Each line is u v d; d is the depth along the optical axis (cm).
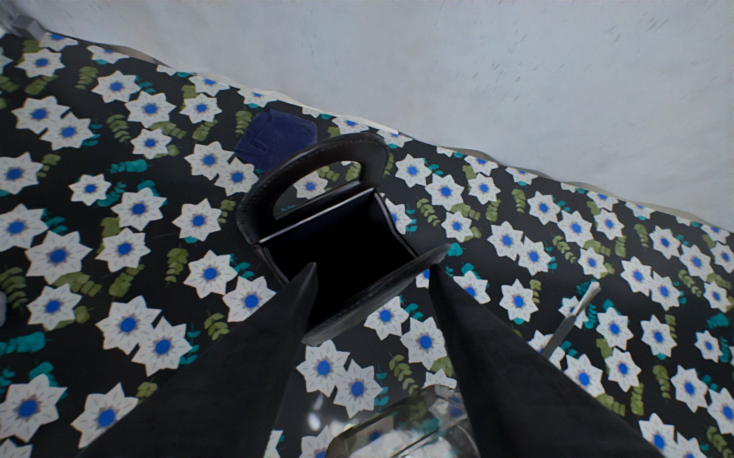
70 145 51.0
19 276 43.4
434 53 46.3
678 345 57.8
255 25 49.0
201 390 7.2
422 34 44.2
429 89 52.2
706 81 41.3
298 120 56.5
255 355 8.4
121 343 42.7
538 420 6.5
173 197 51.0
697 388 55.5
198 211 50.9
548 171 65.8
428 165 62.2
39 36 56.4
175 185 51.8
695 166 55.6
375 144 16.6
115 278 45.4
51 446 37.8
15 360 40.1
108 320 43.4
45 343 41.3
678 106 45.4
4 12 53.4
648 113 47.6
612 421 6.5
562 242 61.3
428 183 60.7
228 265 48.8
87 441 38.5
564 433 6.2
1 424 37.7
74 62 56.4
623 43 39.4
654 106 46.4
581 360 53.5
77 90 54.6
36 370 40.1
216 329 45.4
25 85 53.3
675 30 36.9
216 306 46.4
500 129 58.9
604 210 66.1
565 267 59.5
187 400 6.9
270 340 9.1
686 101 44.4
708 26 36.1
